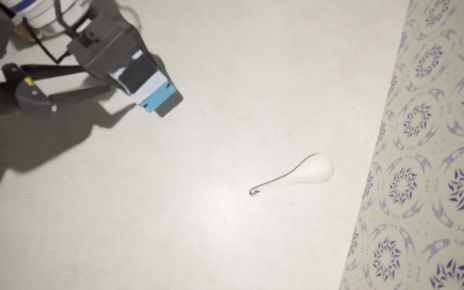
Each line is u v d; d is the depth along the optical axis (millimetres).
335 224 524
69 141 557
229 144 558
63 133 560
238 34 617
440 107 397
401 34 621
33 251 507
